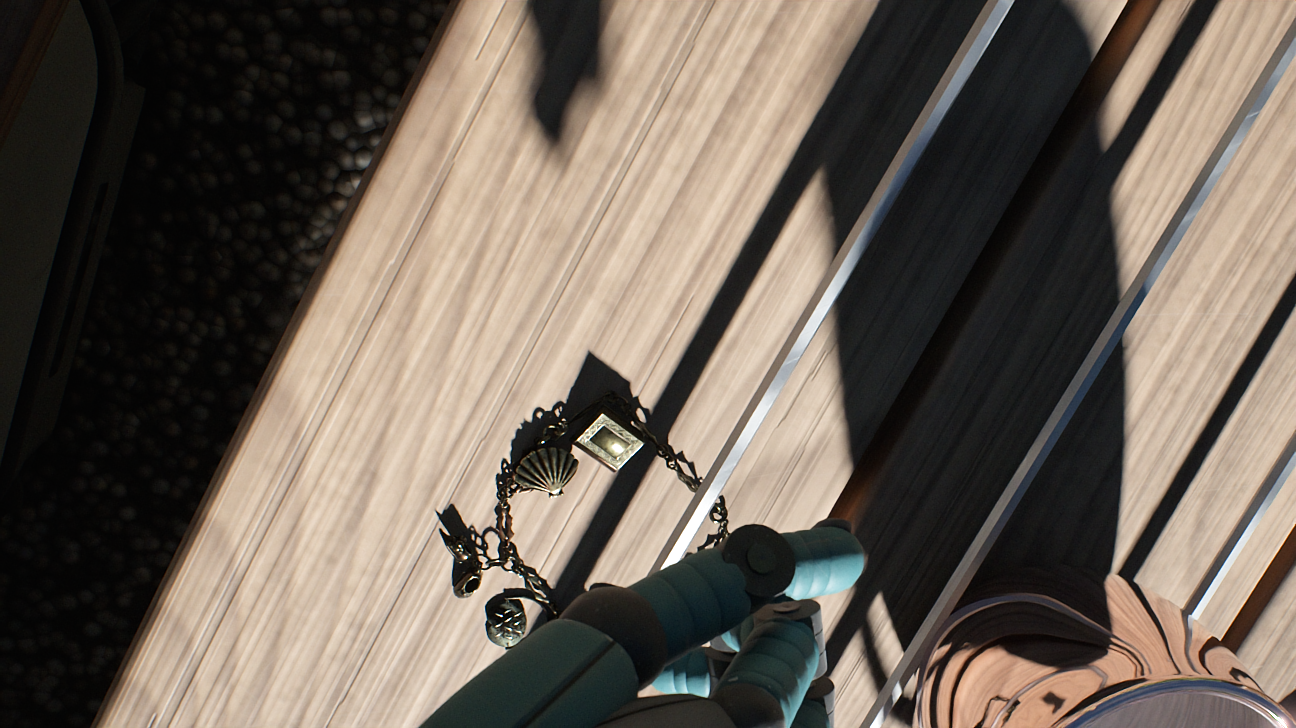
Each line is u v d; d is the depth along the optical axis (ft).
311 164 3.060
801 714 0.742
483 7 0.881
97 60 2.360
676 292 0.999
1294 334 1.226
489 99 0.903
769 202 0.999
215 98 2.941
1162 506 1.243
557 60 0.909
